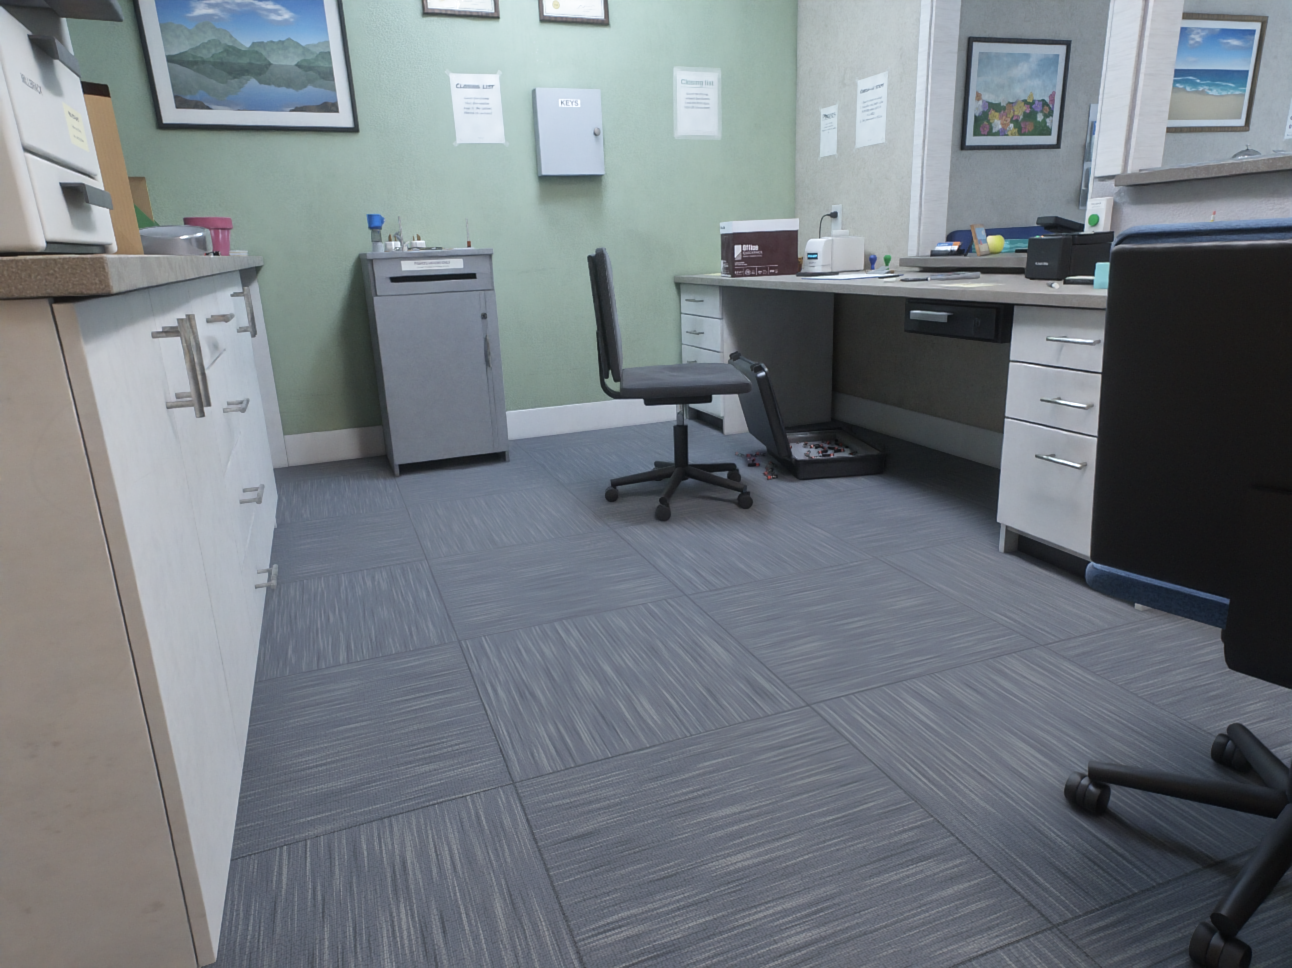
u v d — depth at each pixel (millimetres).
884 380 3868
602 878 1239
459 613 2159
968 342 3339
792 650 1892
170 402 1153
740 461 3524
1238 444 915
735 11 4021
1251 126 5395
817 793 1406
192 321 1216
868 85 3704
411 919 1181
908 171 3535
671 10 3911
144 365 1053
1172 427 963
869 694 1700
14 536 816
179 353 1324
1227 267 879
